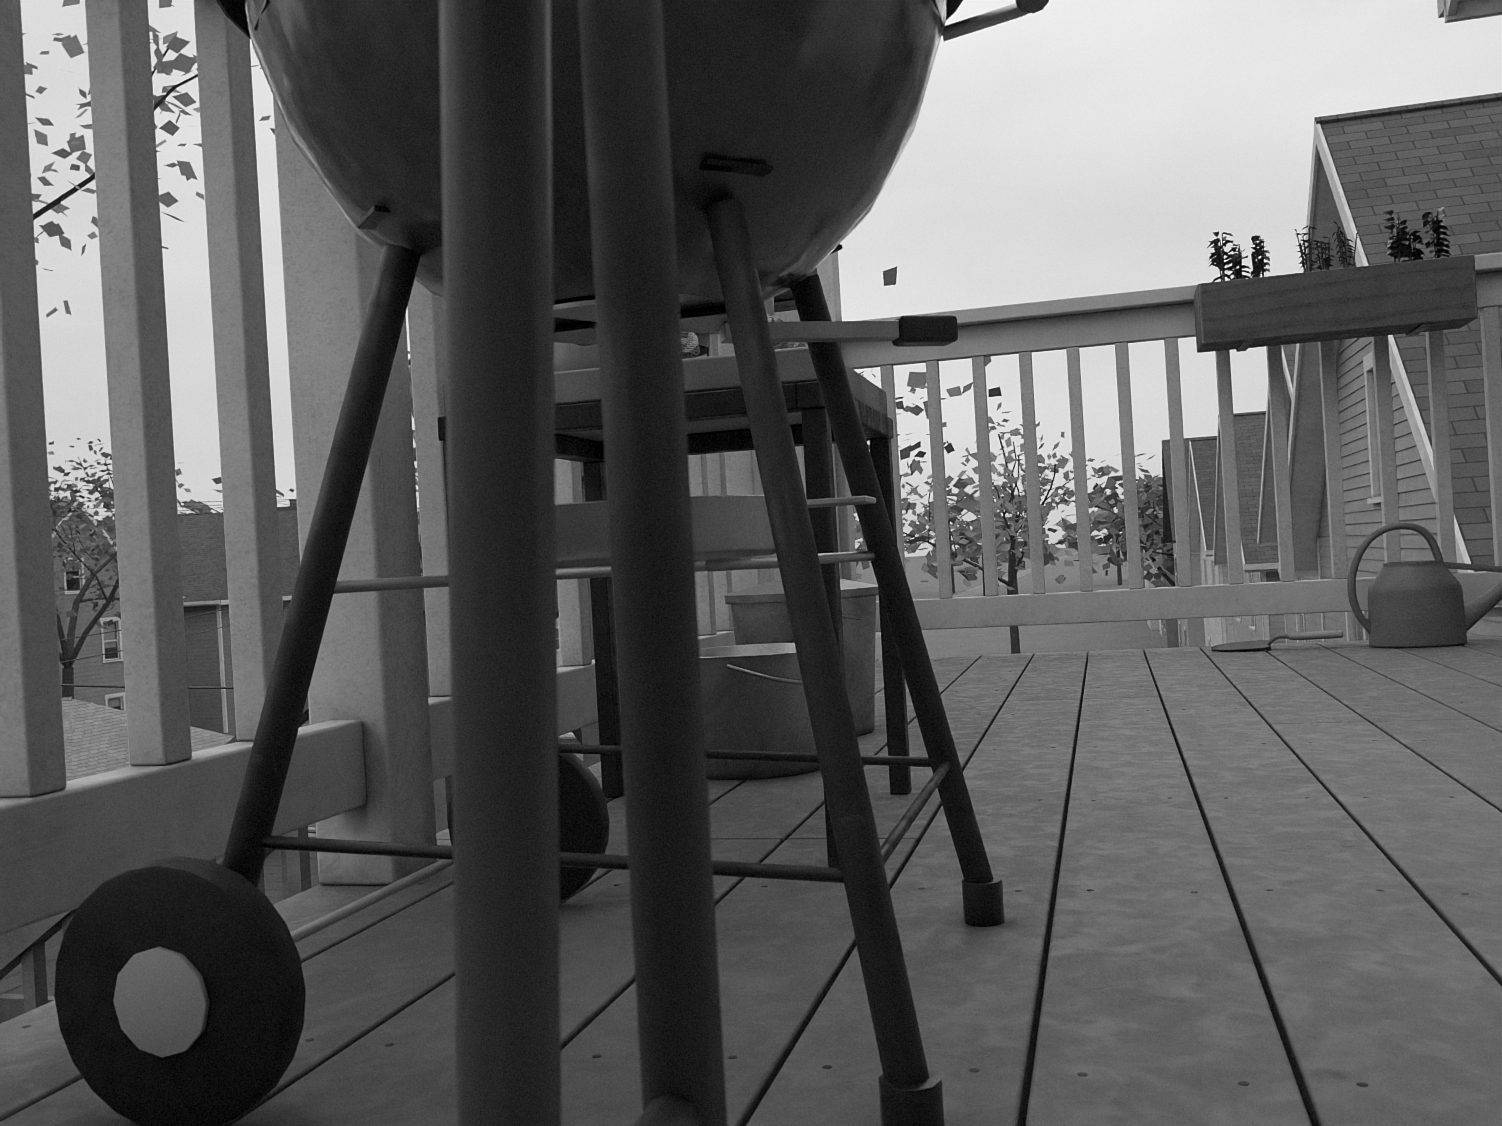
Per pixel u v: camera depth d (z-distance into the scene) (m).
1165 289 3.453
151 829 1.005
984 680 2.974
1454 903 1.025
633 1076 0.773
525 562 0.266
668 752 0.324
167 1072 0.725
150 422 1.032
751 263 0.761
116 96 1.028
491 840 0.269
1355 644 3.333
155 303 1.046
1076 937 0.994
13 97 0.918
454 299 0.263
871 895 0.674
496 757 0.267
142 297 1.032
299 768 1.191
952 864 1.248
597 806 1.155
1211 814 1.404
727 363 1.283
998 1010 0.847
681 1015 0.324
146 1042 0.724
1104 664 3.190
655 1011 0.325
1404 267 3.144
